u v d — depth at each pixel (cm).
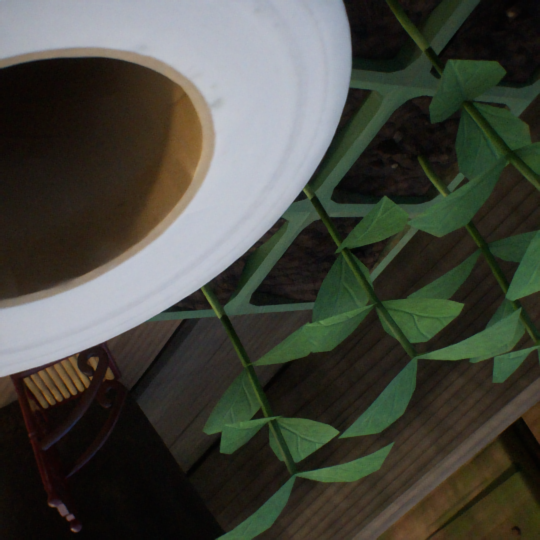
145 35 20.7
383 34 34.6
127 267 26.9
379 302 33.2
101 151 27.7
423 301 33.3
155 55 21.2
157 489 50.3
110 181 27.3
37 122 28.7
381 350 57.6
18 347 27.8
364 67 34.9
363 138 38.0
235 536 36.3
